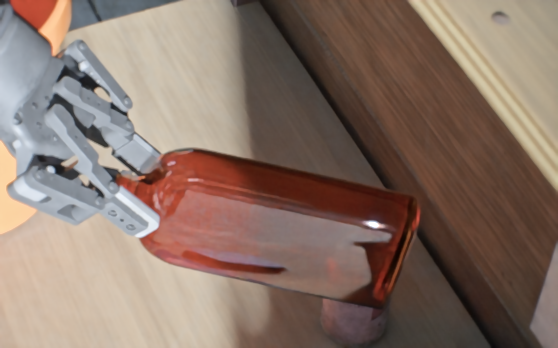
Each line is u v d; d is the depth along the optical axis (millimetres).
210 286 1348
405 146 1391
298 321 1321
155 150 873
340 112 1540
